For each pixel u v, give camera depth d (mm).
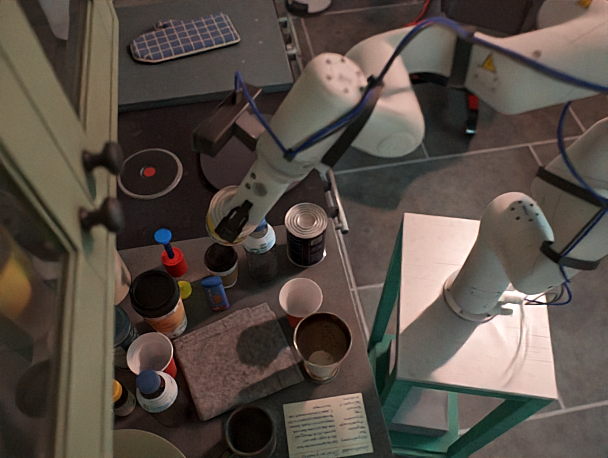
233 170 1264
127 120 1383
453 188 2367
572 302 2054
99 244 448
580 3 577
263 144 606
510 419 1140
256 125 633
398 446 1631
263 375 965
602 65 546
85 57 513
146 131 1361
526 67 544
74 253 395
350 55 593
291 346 1013
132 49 1472
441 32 583
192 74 1435
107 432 390
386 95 551
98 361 399
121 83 1416
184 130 1362
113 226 406
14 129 314
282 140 576
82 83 491
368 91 527
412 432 1636
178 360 984
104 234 467
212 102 1418
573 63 544
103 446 378
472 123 2488
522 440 1774
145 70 1445
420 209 2304
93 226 415
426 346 1039
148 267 1111
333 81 515
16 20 344
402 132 554
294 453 905
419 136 566
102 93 542
